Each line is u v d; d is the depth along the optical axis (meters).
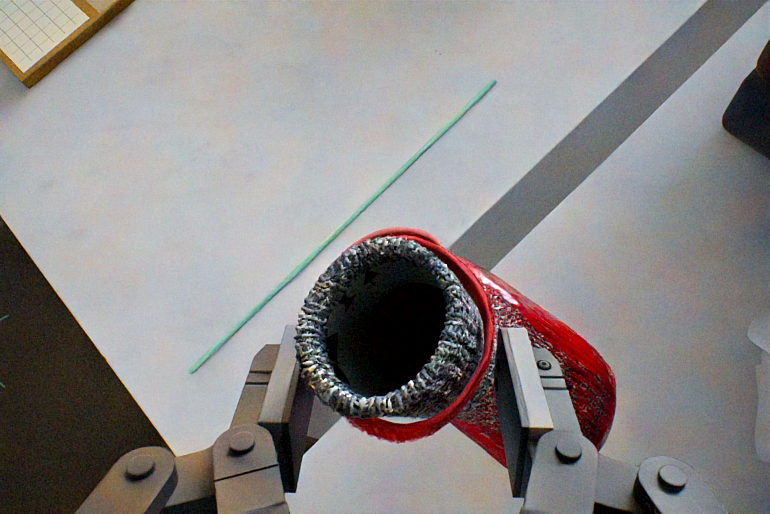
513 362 0.150
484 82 0.361
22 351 1.360
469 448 0.290
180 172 0.369
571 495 0.116
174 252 0.351
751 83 0.288
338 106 0.370
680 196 0.319
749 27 0.348
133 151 0.380
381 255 0.142
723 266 0.303
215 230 0.352
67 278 0.355
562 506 0.114
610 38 0.358
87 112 0.396
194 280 0.342
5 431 1.300
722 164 0.321
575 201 0.326
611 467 0.128
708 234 0.310
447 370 0.141
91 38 0.418
